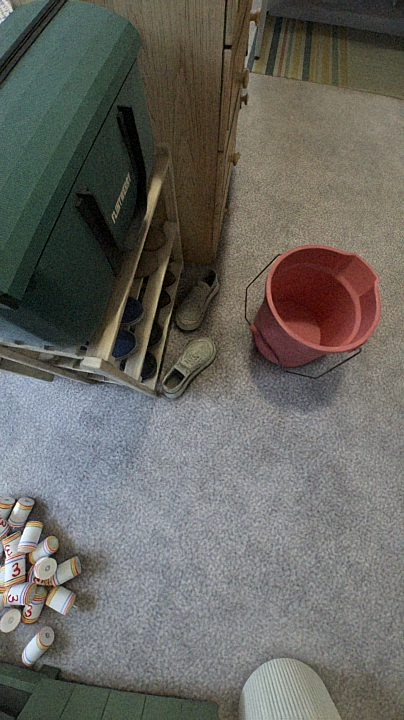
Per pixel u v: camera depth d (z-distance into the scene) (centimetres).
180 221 78.4
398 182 114.0
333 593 67.9
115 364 59.1
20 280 21.4
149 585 68.4
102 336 40.0
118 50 30.2
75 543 71.3
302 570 69.7
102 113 28.4
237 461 78.5
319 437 80.6
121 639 64.4
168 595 67.8
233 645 64.2
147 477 77.0
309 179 113.3
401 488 76.0
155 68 41.6
